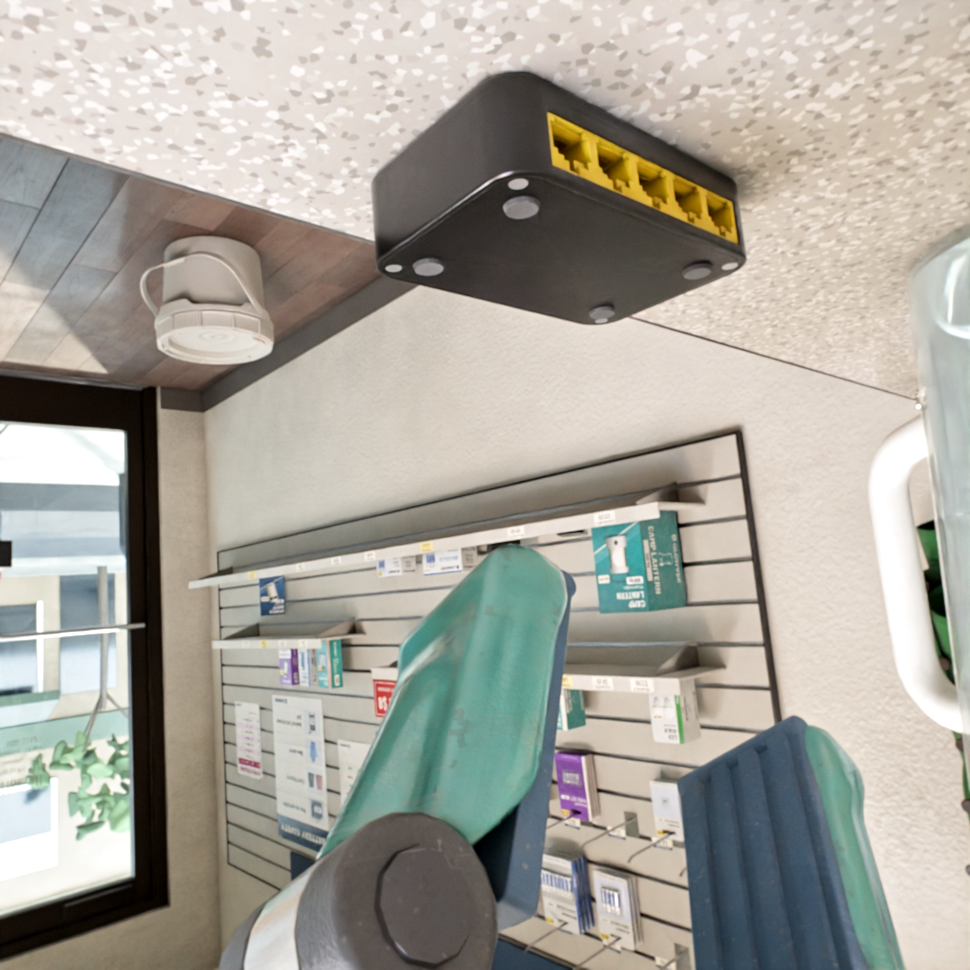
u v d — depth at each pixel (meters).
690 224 0.184
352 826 0.070
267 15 0.135
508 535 1.631
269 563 2.821
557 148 0.166
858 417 1.263
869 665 1.237
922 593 0.331
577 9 0.139
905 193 0.221
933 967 1.153
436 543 1.819
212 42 0.140
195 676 3.181
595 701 1.638
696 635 1.458
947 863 1.144
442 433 2.099
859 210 0.229
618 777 1.585
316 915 0.057
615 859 1.584
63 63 0.142
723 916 0.100
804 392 1.333
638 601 1.400
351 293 2.464
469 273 0.196
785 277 0.277
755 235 0.240
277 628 2.755
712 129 0.181
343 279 2.353
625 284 0.212
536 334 1.836
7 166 1.638
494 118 0.153
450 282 0.201
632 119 0.174
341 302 2.523
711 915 0.101
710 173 0.195
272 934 0.062
